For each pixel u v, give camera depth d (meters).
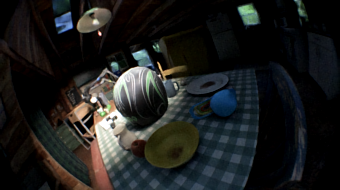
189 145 0.261
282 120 0.130
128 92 0.366
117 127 0.360
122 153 0.337
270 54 2.054
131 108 0.372
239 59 2.798
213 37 2.953
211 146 0.232
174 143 0.294
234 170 0.143
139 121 0.412
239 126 0.238
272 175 0.062
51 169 0.324
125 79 0.389
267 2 1.268
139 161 0.277
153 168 0.238
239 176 0.124
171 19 3.069
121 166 0.273
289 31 0.678
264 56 2.153
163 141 0.298
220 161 0.181
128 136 0.333
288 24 0.774
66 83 2.121
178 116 0.427
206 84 0.574
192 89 0.570
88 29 0.678
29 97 0.432
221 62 3.331
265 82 1.271
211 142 0.244
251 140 0.179
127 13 1.633
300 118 0.053
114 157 0.326
